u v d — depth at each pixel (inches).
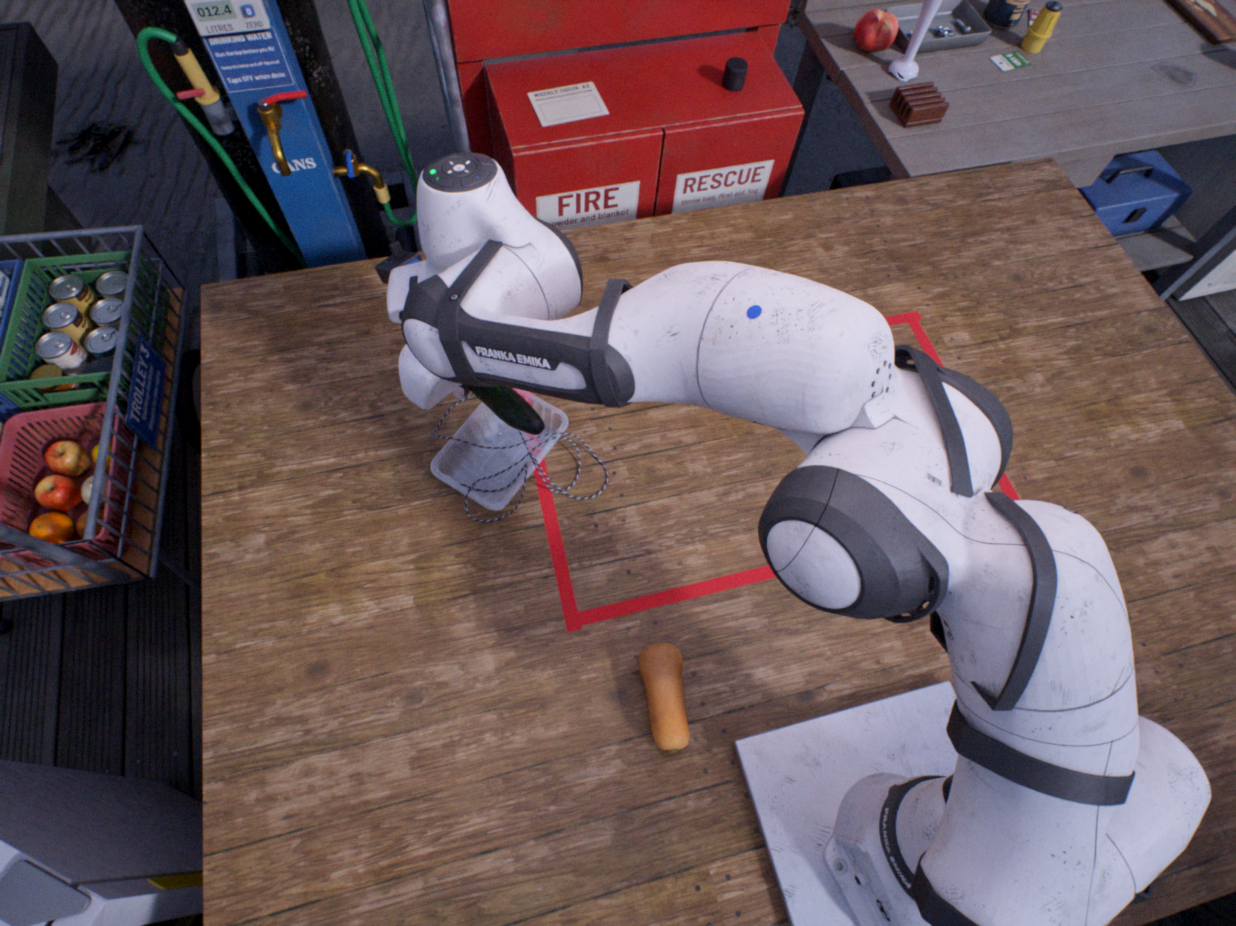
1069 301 50.99
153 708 67.83
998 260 52.45
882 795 31.75
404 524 40.42
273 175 63.56
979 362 48.02
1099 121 63.06
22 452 62.62
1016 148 60.75
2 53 109.13
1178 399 47.53
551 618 38.43
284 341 45.65
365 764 34.64
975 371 47.65
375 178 68.96
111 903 33.13
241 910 31.66
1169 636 39.92
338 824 33.41
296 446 42.29
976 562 17.24
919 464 17.56
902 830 28.39
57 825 39.38
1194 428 46.53
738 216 53.02
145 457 64.20
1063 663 16.86
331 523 40.20
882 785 32.92
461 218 25.57
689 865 33.45
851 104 64.28
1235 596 41.26
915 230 53.38
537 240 25.81
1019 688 17.27
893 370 19.00
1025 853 19.32
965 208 54.77
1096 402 47.04
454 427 43.47
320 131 64.54
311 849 32.89
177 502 77.44
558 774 34.92
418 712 35.87
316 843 33.01
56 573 58.96
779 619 39.11
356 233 74.61
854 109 64.01
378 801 33.94
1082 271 52.41
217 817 33.26
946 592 17.00
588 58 63.71
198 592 70.74
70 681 68.53
